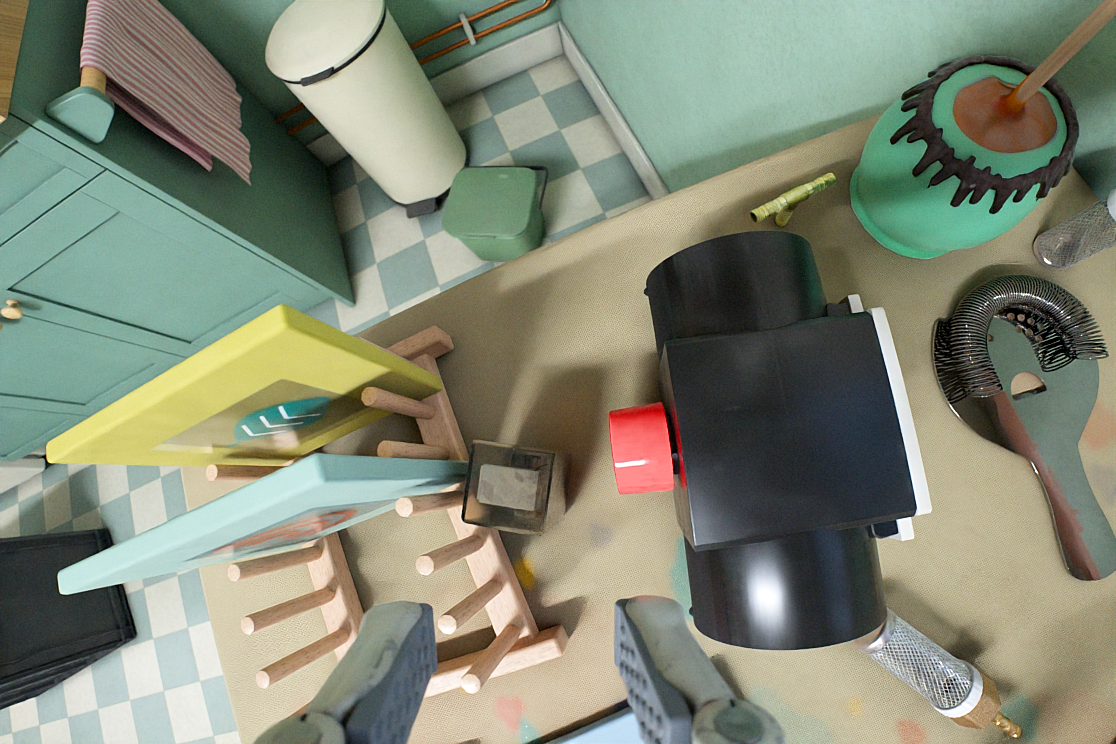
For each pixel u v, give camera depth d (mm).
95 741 1150
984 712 157
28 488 1412
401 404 204
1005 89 160
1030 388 202
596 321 250
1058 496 187
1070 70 209
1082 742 164
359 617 230
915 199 186
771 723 51
